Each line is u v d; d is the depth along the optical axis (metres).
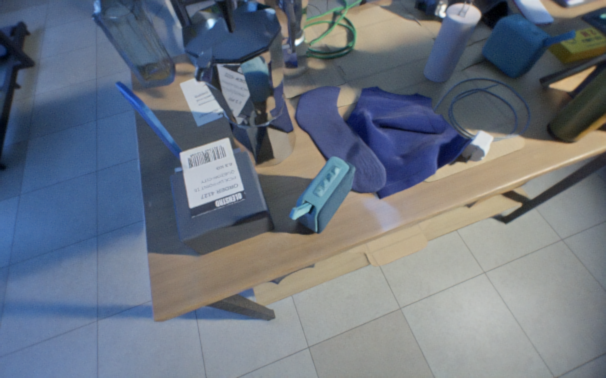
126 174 1.464
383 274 1.162
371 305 1.109
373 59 0.596
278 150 0.460
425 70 0.559
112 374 1.041
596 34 0.567
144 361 1.056
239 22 0.305
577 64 0.563
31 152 1.567
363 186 0.448
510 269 1.147
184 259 0.414
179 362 1.049
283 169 0.480
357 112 0.513
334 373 1.009
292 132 0.482
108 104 1.717
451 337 1.044
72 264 1.249
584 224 1.220
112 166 1.493
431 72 0.545
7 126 1.671
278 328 1.087
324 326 1.082
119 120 1.649
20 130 1.650
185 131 0.531
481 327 1.054
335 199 0.374
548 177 1.335
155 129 0.409
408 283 1.141
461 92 0.539
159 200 0.463
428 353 1.023
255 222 0.380
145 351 1.072
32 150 1.573
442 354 1.020
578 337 1.024
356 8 0.692
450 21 0.459
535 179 1.333
